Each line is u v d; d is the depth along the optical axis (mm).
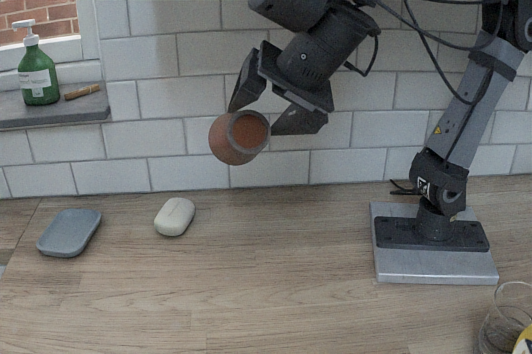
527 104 819
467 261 657
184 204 794
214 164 858
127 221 803
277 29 731
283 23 452
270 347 561
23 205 852
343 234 758
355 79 782
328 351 552
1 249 736
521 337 402
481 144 865
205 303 631
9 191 865
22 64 767
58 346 557
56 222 780
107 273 685
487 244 673
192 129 817
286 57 503
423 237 687
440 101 810
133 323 598
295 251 724
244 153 581
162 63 749
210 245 742
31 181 854
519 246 703
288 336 576
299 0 428
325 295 638
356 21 461
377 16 723
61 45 891
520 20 503
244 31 730
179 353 555
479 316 580
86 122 797
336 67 498
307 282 663
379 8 716
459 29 736
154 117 800
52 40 896
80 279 672
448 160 603
